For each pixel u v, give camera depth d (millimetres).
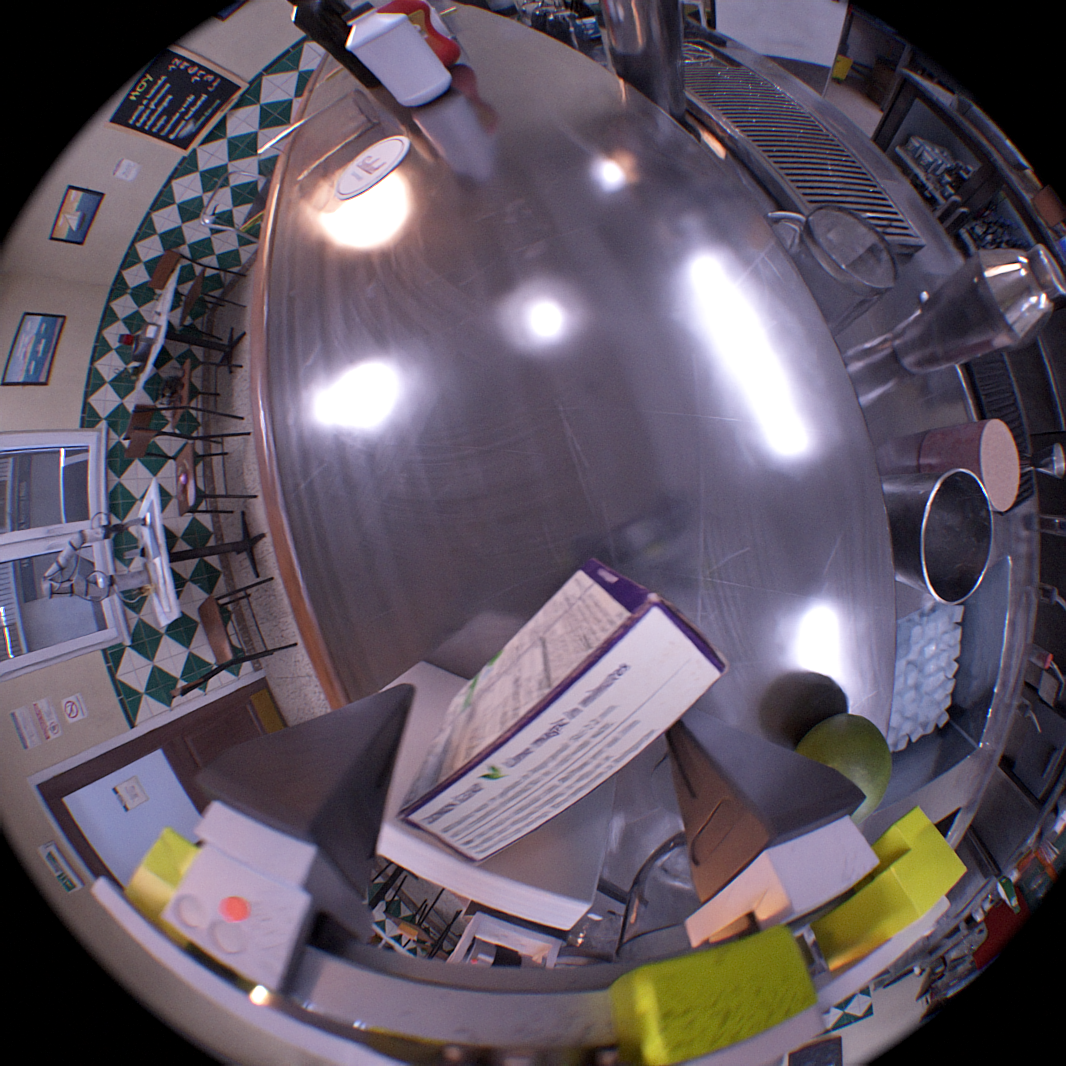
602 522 192
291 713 1952
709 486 175
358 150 206
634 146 149
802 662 169
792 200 207
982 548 136
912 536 165
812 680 168
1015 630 181
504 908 97
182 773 1060
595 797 144
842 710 162
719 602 180
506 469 203
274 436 262
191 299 1325
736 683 182
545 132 161
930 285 183
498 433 202
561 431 192
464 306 198
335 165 216
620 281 172
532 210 177
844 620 159
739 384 163
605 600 85
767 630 174
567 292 180
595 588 99
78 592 667
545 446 196
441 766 76
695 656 67
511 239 184
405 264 205
